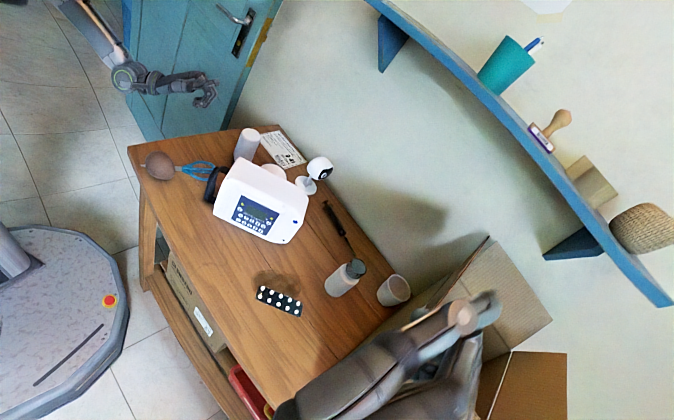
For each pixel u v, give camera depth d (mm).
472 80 442
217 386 932
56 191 1113
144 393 898
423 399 109
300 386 519
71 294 761
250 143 694
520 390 480
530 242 608
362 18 704
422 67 654
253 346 522
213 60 973
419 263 812
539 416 412
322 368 566
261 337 541
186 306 1011
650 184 437
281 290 628
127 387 880
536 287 620
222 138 802
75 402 792
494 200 640
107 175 1300
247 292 583
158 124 1376
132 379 902
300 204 632
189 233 586
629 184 455
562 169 466
